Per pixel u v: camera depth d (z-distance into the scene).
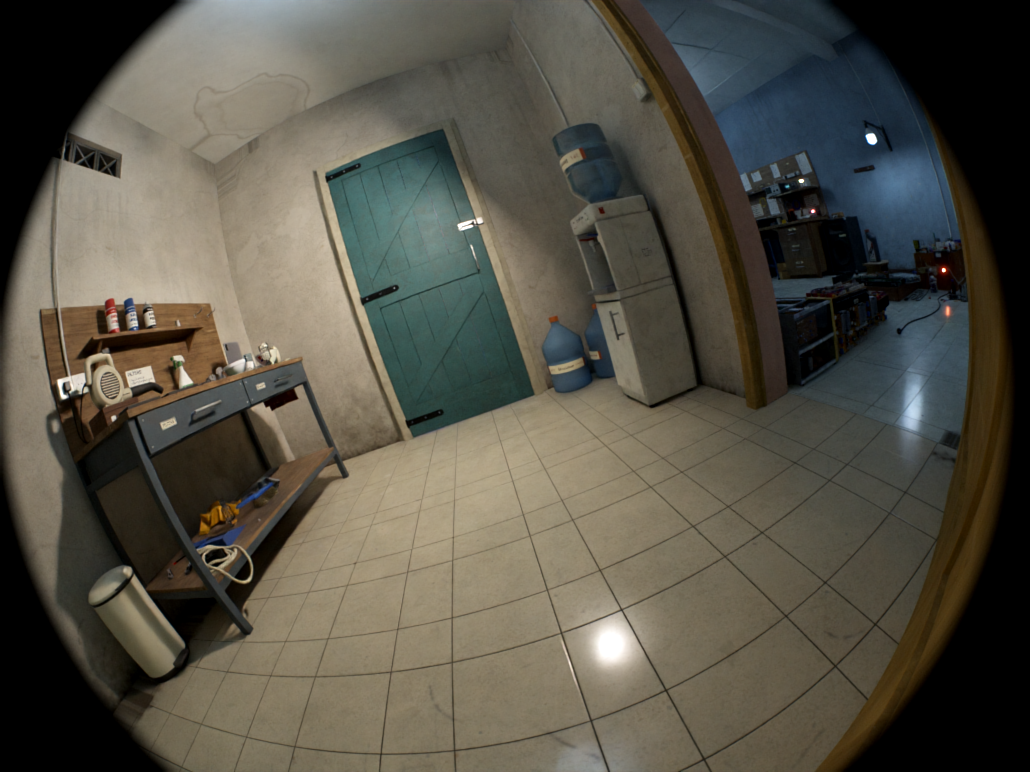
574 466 1.429
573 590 0.793
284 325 2.399
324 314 2.426
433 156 2.233
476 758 0.400
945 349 0.760
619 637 0.606
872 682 0.195
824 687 0.260
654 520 0.934
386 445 2.666
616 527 0.972
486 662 0.642
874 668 0.214
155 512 1.041
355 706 0.548
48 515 0.406
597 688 0.501
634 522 0.962
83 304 0.753
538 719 0.467
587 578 0.817
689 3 1.391
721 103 3.862
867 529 0.486
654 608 0.644
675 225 1.456
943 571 0.150
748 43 1.999
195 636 0.783
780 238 3.905
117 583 0.522
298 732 0.451
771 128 3.426
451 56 2.055
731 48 2.197
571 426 1.854
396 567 1.104
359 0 1.077
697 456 1.151
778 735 0.236
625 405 1.870
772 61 2.262
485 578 0.940
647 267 1.559
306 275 2.350
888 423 0.720
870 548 0.438
